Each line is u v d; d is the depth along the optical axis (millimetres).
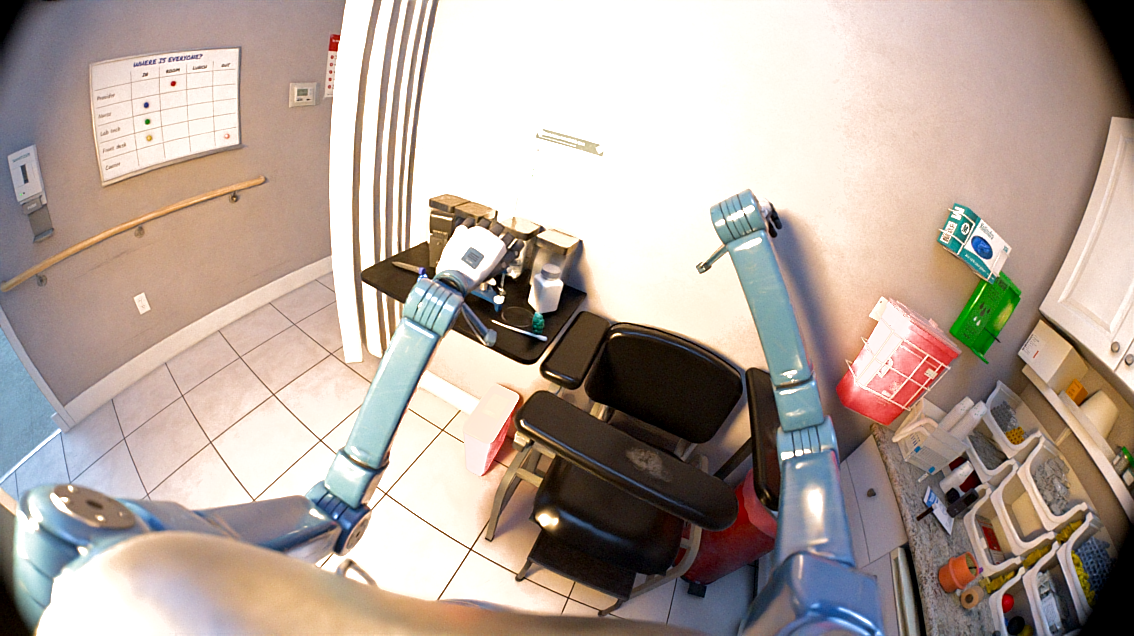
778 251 806
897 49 421
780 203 750
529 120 912
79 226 552
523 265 1070
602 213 964
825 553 209
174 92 780
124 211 775
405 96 938
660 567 689
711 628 938
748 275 484
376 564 945
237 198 1409
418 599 111
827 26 486
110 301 804
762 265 465
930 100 433
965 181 461
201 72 858
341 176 924
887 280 687
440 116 1007
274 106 1367
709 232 866
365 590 100
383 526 1078
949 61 350
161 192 945
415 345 493
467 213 1001
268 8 977
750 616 209
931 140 477
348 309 1210
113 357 855
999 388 532
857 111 554
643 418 1009
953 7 262
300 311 1923
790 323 457
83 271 622
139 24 428
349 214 1007
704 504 538
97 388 752
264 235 1695
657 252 952
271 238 1756
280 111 1420
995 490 408
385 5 678
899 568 453
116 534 68
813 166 671
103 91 434
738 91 669
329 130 1820
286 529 278
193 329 1359
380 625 75
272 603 62
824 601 151
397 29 763
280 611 61
